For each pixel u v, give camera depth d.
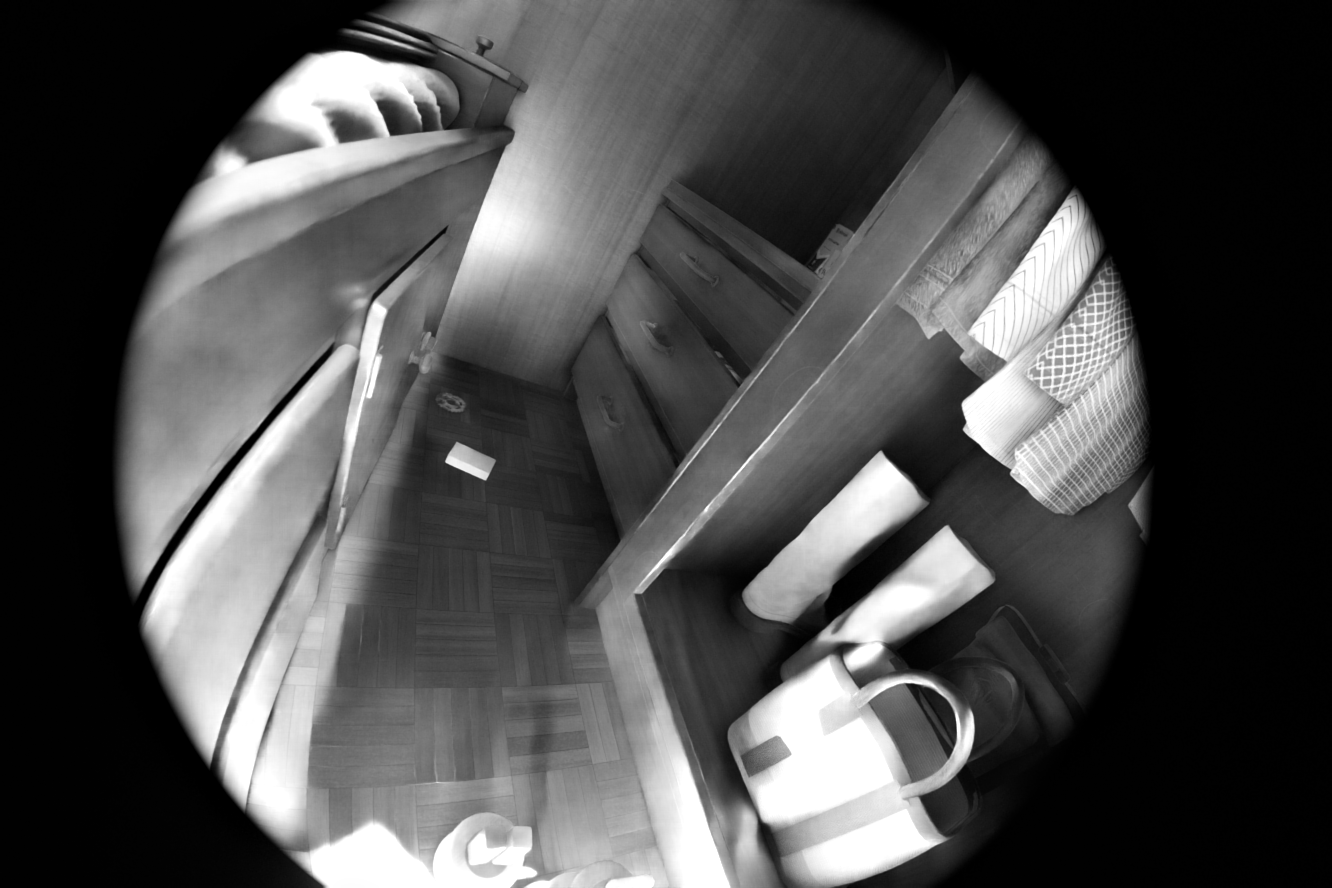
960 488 0.826
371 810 0.439
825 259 1.109
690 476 0.609
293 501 0.302
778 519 0.784
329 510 0.536
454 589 0.705
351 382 0.356
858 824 0.413
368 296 0.382
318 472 0.349
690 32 0.826
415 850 0.432
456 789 0.502
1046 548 0.682
